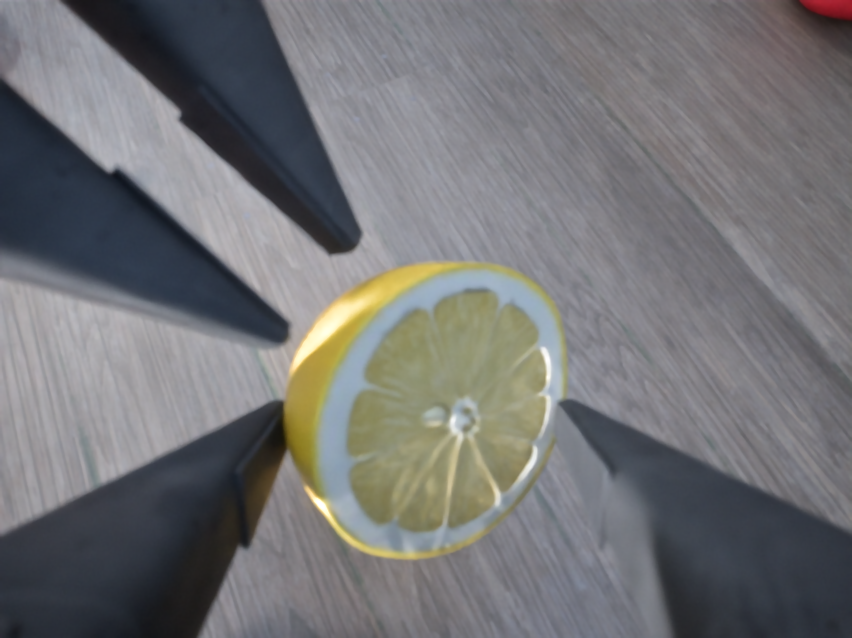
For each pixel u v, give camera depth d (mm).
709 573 65
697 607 63
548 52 325
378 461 105
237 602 196
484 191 279
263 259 257
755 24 345
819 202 285
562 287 257
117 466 215
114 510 77
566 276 259
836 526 72
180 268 85
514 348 119
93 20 88
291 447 107
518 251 264
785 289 261
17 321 239
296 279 253
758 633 55
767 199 284
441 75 313
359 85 308
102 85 301
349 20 331
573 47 328
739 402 236
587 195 280
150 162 279
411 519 112
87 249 77
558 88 313
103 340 237
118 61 310
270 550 204
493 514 125
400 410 105
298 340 240
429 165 285
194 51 87
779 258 269
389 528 110
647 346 245
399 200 275
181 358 235
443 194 277
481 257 262
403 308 101
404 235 266
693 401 235
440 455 113
